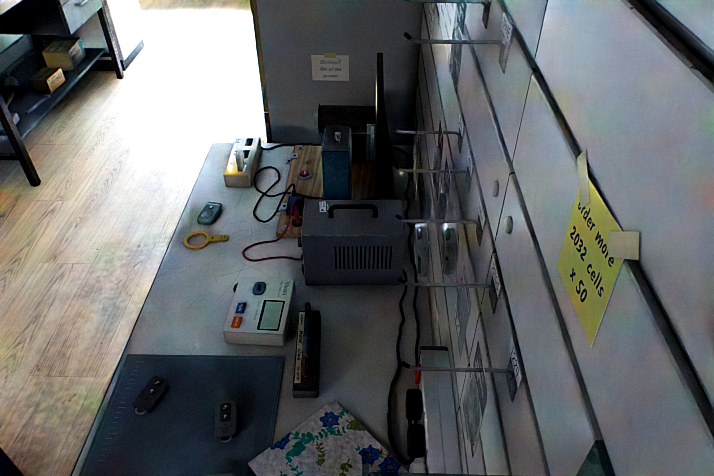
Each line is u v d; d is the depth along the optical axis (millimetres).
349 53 1548
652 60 262
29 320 2244
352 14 1477
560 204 384
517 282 491
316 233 1092
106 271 2457
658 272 253
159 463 891
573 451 352
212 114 3534
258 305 1096
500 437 543
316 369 988
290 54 1554
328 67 1575
